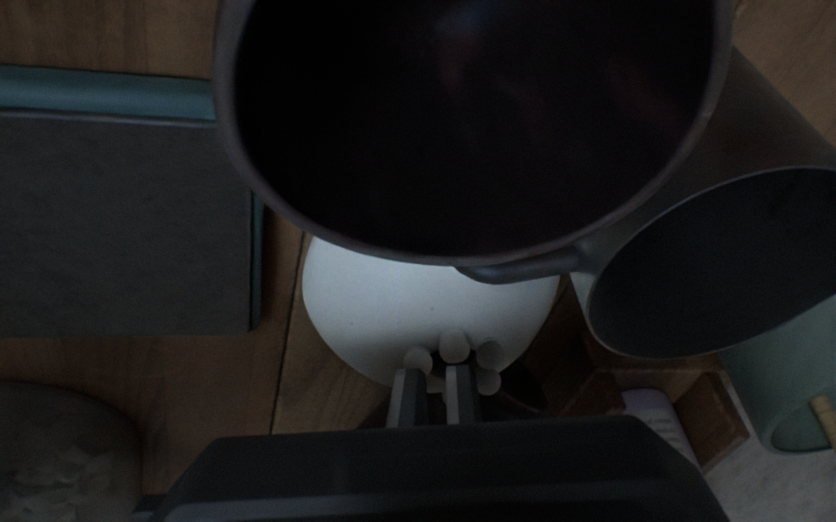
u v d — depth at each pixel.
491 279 0.184
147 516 0.140
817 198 0.212
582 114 0.165
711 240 0.236
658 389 0.418
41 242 0.253
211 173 0.242
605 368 0.391
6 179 0.229
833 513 0.373
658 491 0.119
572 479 0.122
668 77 0.139
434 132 0.180
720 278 0.228
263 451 0.137
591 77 0.166
